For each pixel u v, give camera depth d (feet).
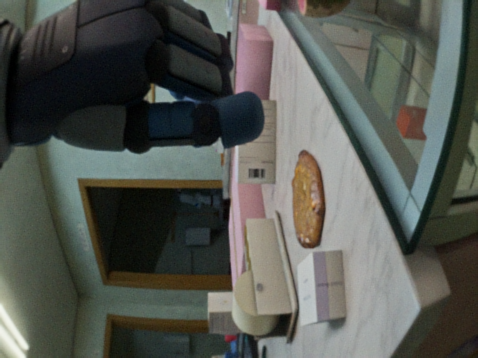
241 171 1.795
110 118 0.409
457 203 0.617
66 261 9.650
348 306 0.850
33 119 0.371
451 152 0.502
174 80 0.429
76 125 0.399
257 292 1.393
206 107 0.437
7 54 0.332
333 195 0.996
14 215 6.059
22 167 6.683
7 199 5.668
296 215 1.278
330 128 1.022
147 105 0.439
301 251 1.319
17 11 5.113
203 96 0.475
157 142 0.441
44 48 0.368
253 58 1.876
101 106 0.403
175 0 0.489
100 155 7.971
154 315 10.708
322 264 0.899
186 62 0.437
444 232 0.609
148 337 12.028
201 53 0.491
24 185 6.806
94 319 10.124
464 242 0.672
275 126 1.802
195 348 12.595
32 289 6.670
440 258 0.656
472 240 0.675
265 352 1.972
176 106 0.441
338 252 0.915
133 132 0.427
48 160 7.839
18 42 0.398
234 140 0.450
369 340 0.704
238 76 2.283
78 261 9.734
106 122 0.408
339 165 0.951
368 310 0.730
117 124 0.415
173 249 16.372
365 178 0.786
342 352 0.857
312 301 0.889
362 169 0.807
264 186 2.138
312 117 1.197
